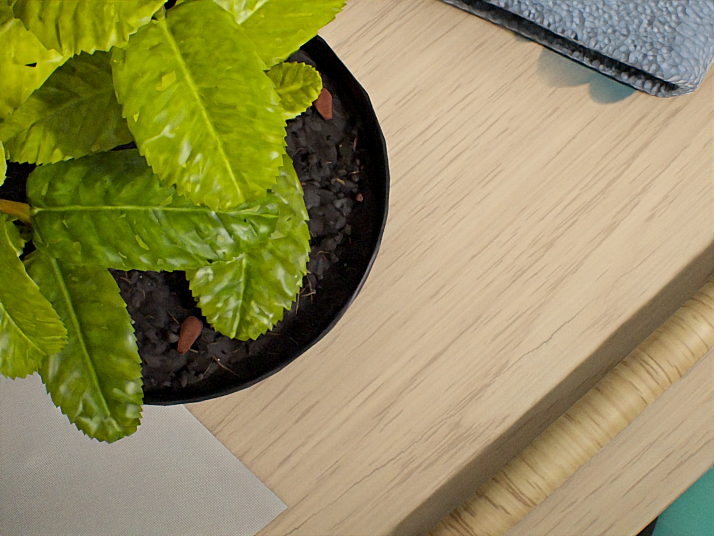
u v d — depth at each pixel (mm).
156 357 350
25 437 424
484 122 426
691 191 415
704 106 419
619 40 399
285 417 417
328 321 348
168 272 355
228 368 348
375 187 353
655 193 416
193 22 281
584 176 419
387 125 429
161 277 354
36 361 317
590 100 423
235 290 343
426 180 424
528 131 424
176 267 325
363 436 413
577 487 404
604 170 419
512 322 414
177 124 275
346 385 416
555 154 421
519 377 411
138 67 278
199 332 348
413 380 414
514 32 429
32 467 422
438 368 414
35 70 243
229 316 343
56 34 209
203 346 350
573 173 420
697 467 401
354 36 435
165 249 324
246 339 344
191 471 416
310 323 349
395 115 429
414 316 418
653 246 413
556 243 417
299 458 414
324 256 350
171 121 274
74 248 327
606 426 390
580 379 409
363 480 411
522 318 414
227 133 275
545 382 410
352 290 348
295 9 326
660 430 404
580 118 422
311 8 326
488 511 389
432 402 413
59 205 331
